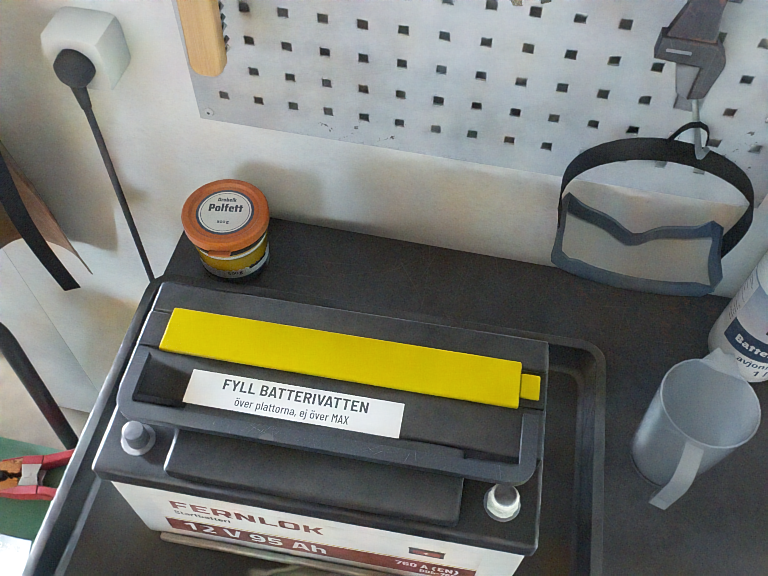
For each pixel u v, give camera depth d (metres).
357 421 0.600
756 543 0.743
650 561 0.732
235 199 0.867
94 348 1.446
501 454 0.588
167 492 0.621
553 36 0.662
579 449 0.789
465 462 0.573
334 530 0.625
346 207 0.940
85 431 0.752
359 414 0.604
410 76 0.731
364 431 0.595
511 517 0.576
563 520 0.749
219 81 0.789
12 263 1.288
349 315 0.656
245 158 0.905
